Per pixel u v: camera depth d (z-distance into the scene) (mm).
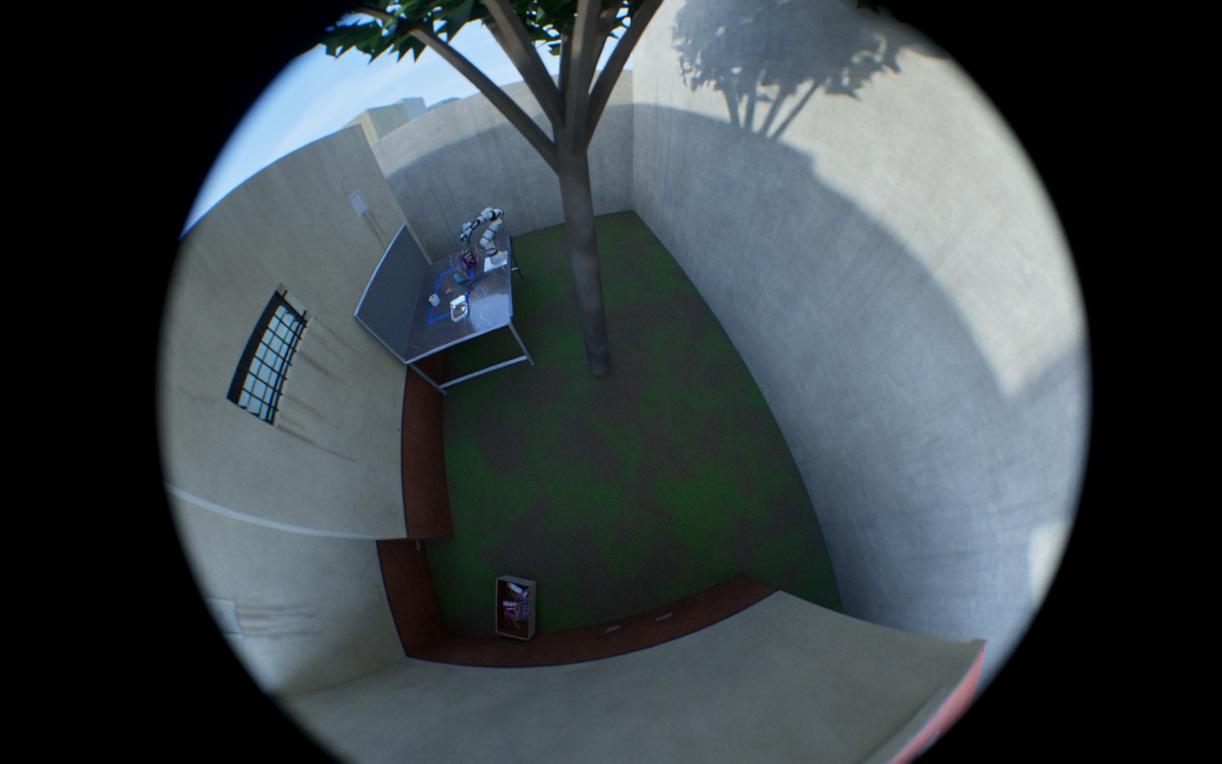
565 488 2410
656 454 2543
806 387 2052
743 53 742
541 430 2674
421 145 2071
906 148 386
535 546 2154
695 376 2915
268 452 483
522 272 3845
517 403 2817
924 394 895
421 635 1276
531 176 3454
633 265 3803
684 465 2484
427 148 2174
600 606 1897
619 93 2425
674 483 2410
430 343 2198
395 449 1746
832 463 1866
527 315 3397
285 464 594
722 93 1271
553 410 2772
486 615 1788
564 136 875
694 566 2047
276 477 501
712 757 225
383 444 1604
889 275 943
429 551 2045
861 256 1093
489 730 396
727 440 2578
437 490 2184
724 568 2015
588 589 1975
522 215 4089
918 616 626
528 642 1542
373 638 783
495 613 1809
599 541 2184
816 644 599
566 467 2501
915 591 763
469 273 2660
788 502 2247
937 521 744
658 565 2069
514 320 3369
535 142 867
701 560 2068
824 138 836
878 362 1229
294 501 584
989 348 392
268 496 404
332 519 834
